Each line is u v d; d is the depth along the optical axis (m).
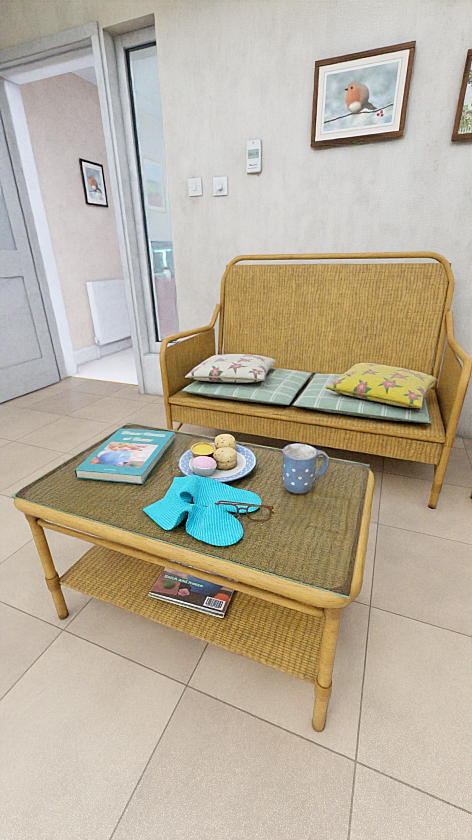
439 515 1.471
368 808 0.698
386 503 1.547
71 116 3.179
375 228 1.854
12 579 1.212
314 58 1.686
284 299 2.033
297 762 0.763
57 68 2.314
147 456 1.000
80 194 3.383
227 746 0.790
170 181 2.146
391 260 1.882
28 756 0.779
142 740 0.802
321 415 1.578
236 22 1.742
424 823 0.678
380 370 1.612
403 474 1.747
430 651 0.970
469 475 1.730
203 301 2.362
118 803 0.710
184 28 1.829
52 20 2.047
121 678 0.921
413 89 1.601
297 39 1.683
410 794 0.715
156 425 2.303
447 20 1.484
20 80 2.460
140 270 2.547
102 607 1.109
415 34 1.534
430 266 1.739
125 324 4.077
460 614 1.068
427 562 1.249
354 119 1.702
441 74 1.551
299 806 0.702
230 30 1.763
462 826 0.674
